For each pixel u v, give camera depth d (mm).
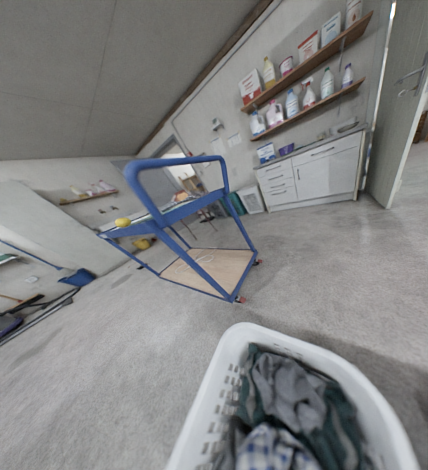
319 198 1612
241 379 435
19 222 1452
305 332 541
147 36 979
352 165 1227
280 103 1387
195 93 1616
